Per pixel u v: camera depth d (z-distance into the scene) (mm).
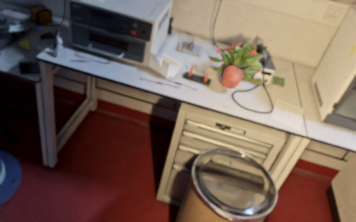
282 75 1910
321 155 2482
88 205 1966
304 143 1534
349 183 2152
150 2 1697
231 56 1661
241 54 1636
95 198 2015
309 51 2027
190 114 1612
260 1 1846
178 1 2032
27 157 2168
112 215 1943
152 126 2668
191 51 1899
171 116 2598
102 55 1695
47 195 1967
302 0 1792
